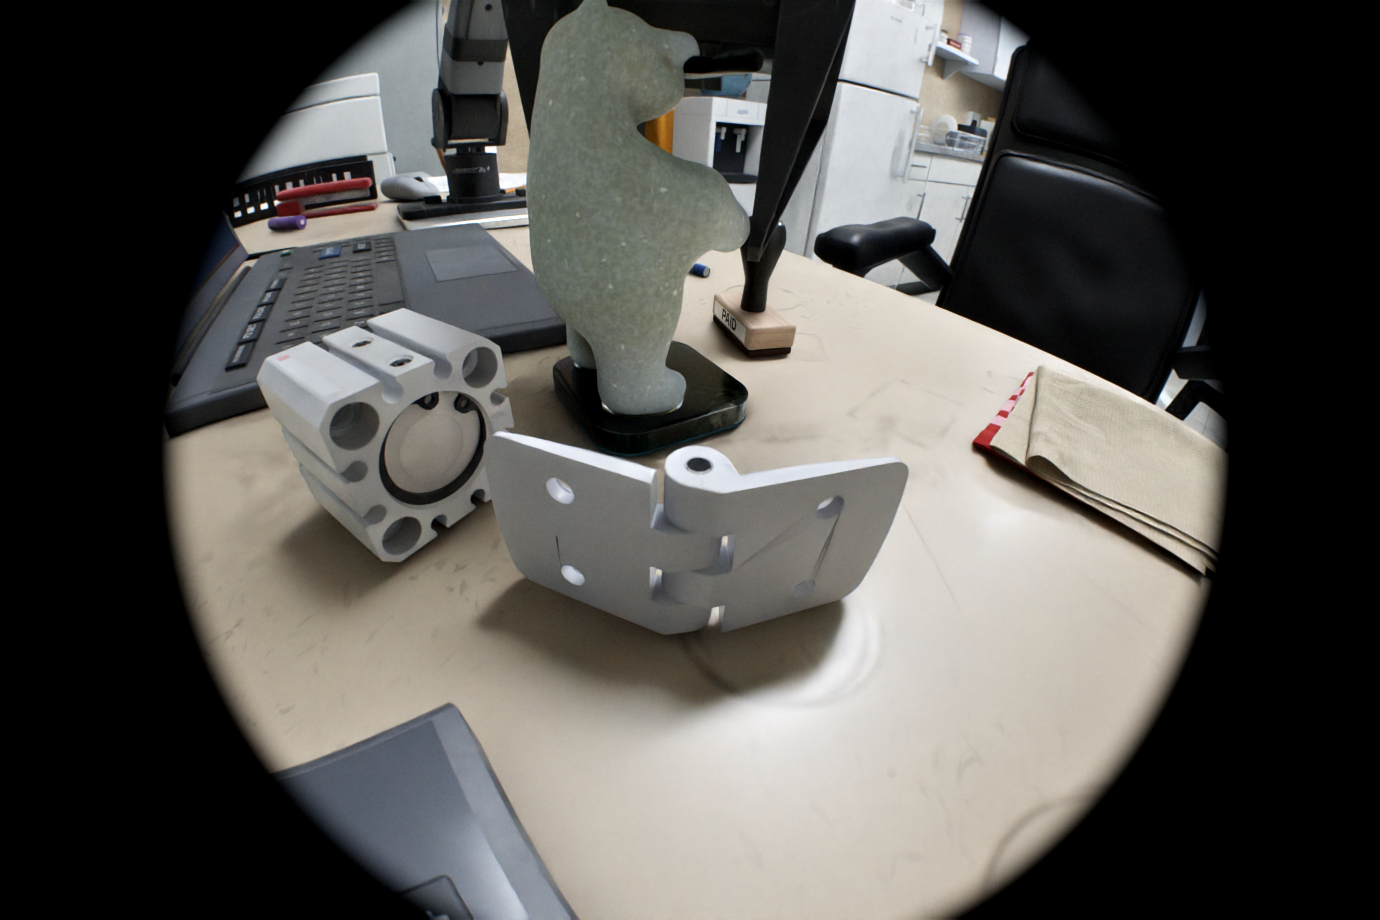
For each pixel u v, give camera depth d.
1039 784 0.093
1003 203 0.832
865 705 0.110
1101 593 0.141
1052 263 0.814
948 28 2.581
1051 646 0.124
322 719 0.096
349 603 0.122
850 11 0.131
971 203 0.908
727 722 0.106
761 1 0.154
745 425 0.210
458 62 0.411
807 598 0.127
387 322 0.140
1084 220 0.755
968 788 0.094
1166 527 0.158
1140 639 0.125
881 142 1.946
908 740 0.103
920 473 0.189
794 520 0.104
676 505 0.097
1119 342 0.774
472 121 0.476
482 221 0.501
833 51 0.139
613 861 0.081
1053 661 0.120
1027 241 0.827
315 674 0.104
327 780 0.065
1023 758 0.099
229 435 0.179
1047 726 0.105
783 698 0.111
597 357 0.177
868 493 0.107
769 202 0.171
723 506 0.093
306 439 0.112
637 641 0.121
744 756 0.100
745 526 0.099
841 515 0.109
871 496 0.108
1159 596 0.139
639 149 0.137
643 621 0.122
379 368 0.117
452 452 0.142
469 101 0.461
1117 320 0.766
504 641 0.118
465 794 0.070
